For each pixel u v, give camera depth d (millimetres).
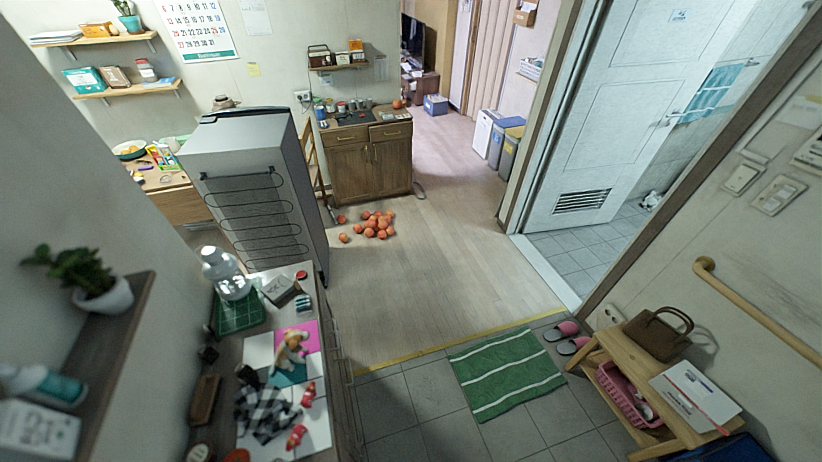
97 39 1761
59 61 1894
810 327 965
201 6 1908
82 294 574
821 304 930
